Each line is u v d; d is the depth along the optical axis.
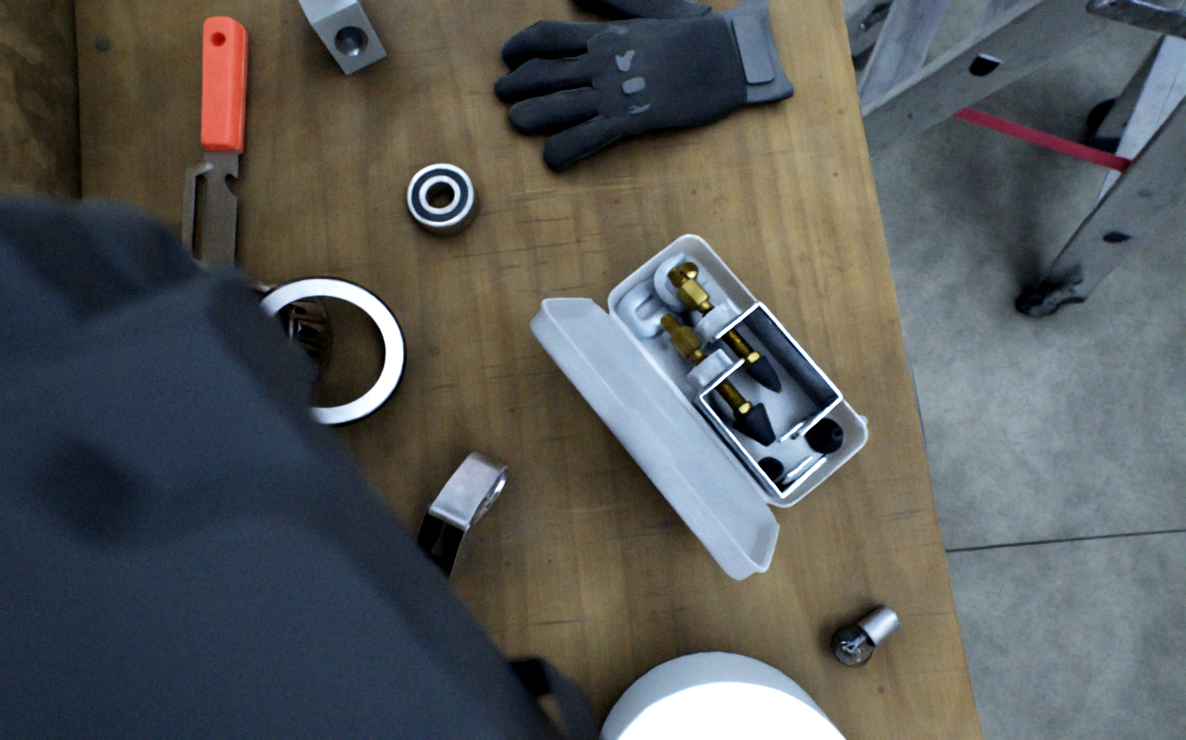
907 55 1.066
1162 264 1.295
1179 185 0.883
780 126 0.400
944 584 0.355
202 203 0.402
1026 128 0.924
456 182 0.385
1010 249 1.309
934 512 0.361
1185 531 1.216
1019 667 1.186
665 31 0.391
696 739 0.296
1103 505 1.227
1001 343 1.280
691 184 0.395
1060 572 1.210
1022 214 1.320
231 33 0.404
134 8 0.424
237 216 0.400
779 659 0.351
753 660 0.345
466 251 0.393
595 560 0.362
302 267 0.394
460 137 0.405
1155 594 1.201
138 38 0.421
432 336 0.385
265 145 0.407
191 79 0.416
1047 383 1.265
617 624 0.356
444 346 0.384
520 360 0.381
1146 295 1.287
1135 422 1.249
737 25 0.390
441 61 0.413
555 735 0.053
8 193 0.366
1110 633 1.192
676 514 0.365
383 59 0.414
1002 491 1.235
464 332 0.385
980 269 1.305
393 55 0.415
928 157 1.345
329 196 0.401
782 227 0.389
